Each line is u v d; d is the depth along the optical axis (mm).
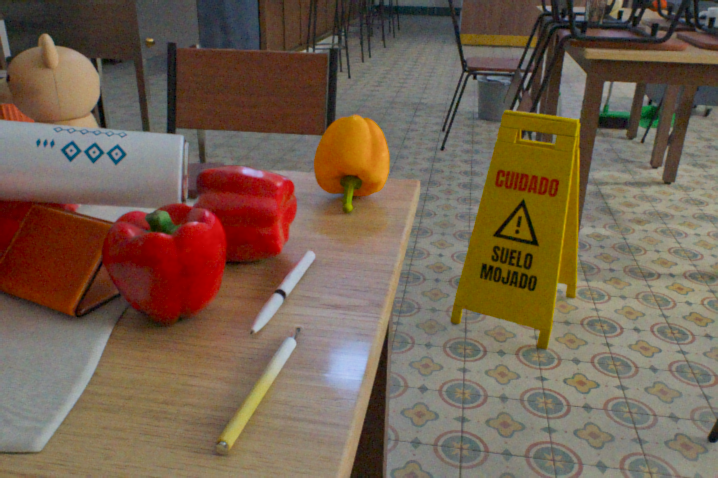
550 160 1731
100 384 418
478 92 4251
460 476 1349
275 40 5492
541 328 1785
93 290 521
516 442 1446
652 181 3163
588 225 2628
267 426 384
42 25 2154
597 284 2154
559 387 1634
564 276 2025
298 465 355
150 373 430
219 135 3809
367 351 458
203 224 466
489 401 1578
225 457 360
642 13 2325
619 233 2557
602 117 4106
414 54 7046
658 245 2456
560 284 2149
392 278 564
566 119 1705
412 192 767
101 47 2148
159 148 537
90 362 438
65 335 467
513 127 1770
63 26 2142
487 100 4198
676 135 3018
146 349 456
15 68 630
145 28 2143
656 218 2712
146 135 545
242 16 5179
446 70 6105
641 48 2008
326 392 415
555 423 1508
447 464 1380
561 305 2020
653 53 1955
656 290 2122
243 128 1289
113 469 350
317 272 570
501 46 7804
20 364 434
